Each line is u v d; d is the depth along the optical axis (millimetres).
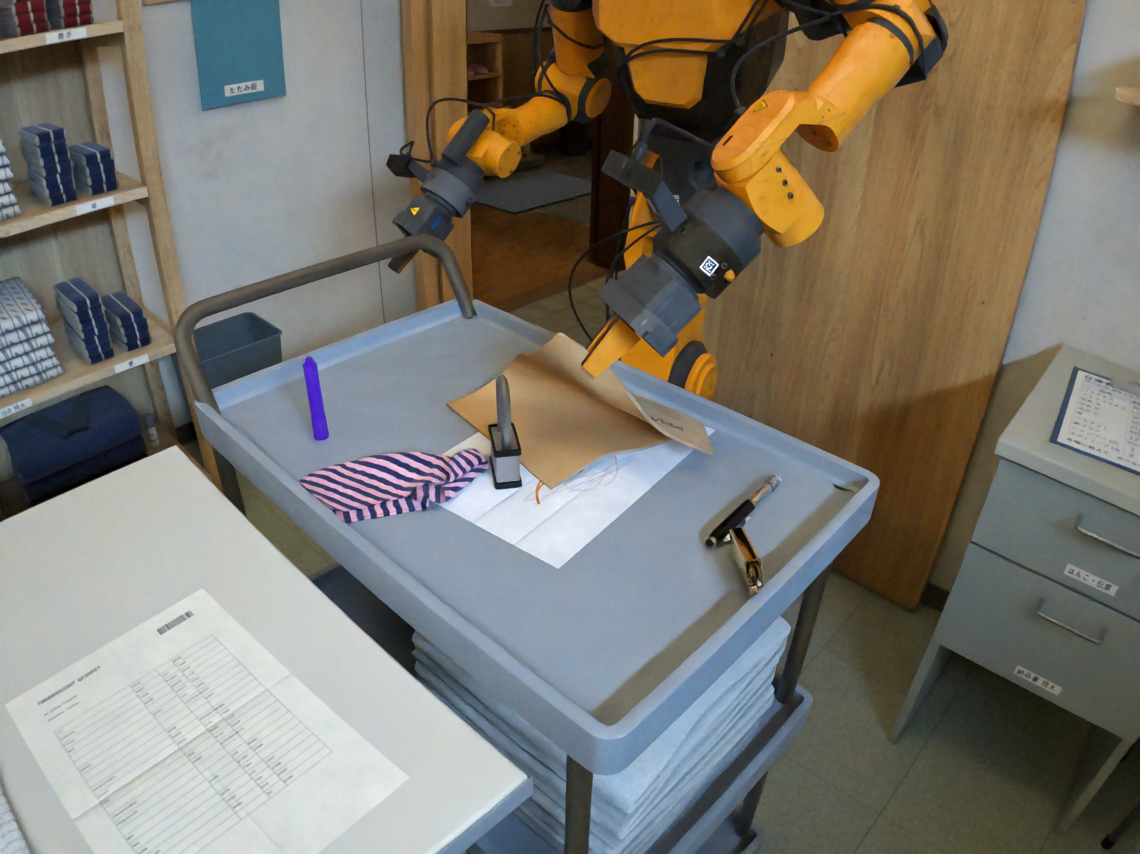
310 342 2533
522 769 789
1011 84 1230
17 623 630
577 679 592
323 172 2330
